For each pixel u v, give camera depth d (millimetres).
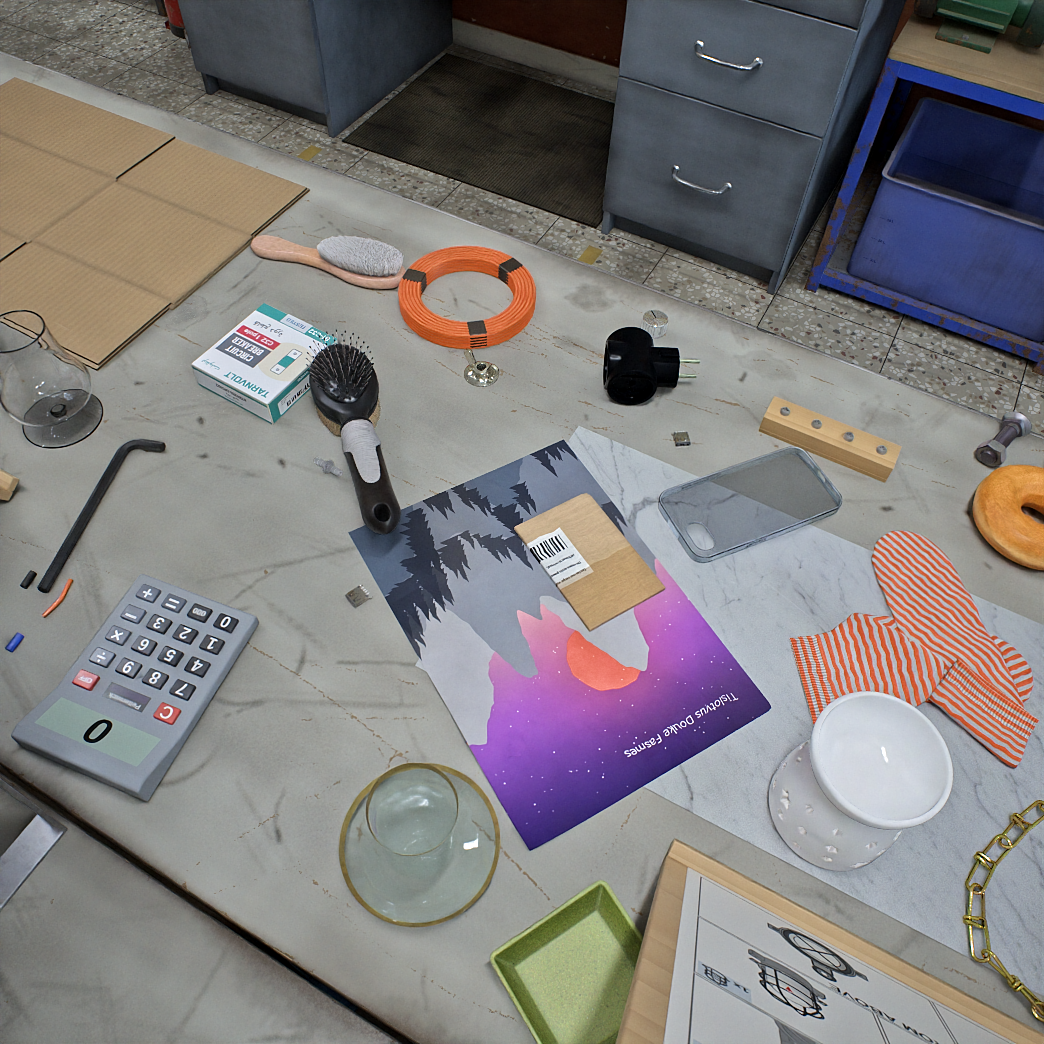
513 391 831
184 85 2657
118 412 802
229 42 2413
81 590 692
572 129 2564
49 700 620
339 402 764
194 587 697
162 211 965
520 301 879
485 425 806
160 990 531
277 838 587
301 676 656
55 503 740
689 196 2061
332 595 697
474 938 555
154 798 599
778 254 2055
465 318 888
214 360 805
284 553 718
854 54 1707
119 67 2711
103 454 773
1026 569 731
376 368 844
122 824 588
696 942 434
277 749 623
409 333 873
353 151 2474
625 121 2002
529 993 532
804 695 658
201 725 631
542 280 926
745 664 671
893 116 2321
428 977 541
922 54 1691
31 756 613
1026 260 1886
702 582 713
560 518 741
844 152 2296
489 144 2504
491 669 657
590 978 538
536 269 936
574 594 698
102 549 715
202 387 823
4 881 562
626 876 579
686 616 694
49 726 602
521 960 543
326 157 2453
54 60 2728
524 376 843
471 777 615
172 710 620
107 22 2878
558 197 2367
